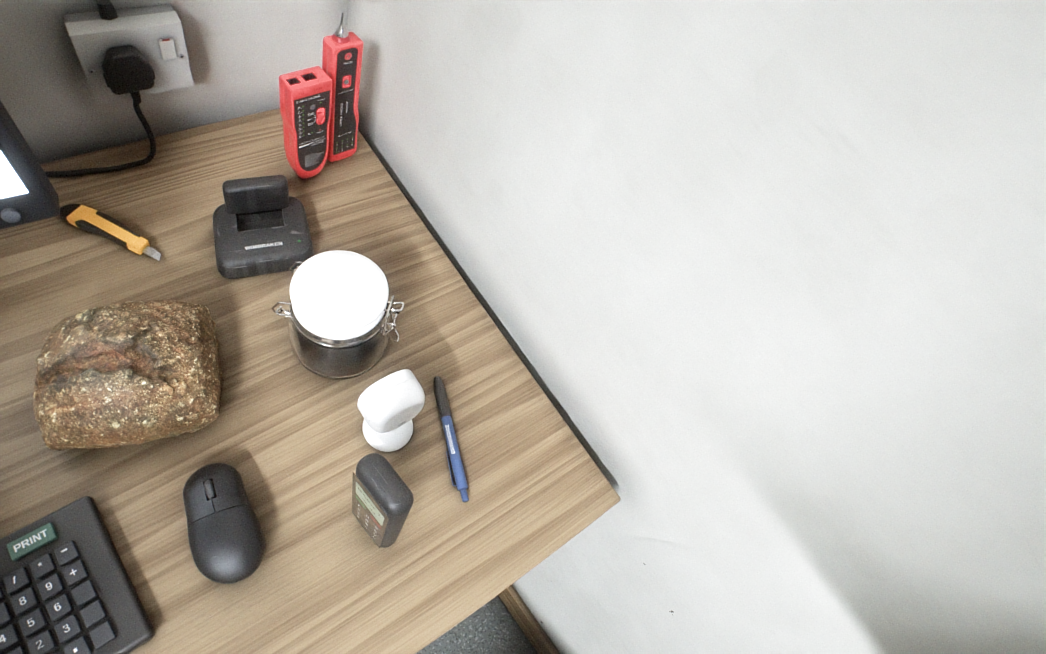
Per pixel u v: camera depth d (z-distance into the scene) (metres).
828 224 0.310
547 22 0.420
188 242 0.570
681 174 0.382
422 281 0.646
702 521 0.517
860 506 0.363
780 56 0.290
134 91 0.522
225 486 0.429
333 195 0.672
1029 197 0.220
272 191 0.572
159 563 0.404
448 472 0.535
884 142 0.264
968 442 0.284
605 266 0.487
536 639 1.074
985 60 0.213
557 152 0.476
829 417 0.360
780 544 0.443
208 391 0.452
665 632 0.664
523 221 0.558
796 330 0.357
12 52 0.467
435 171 0.661
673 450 0.511
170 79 0.558
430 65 0.578
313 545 0.457
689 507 0.525
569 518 0.549
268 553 0.440
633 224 0.440
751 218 0.351
